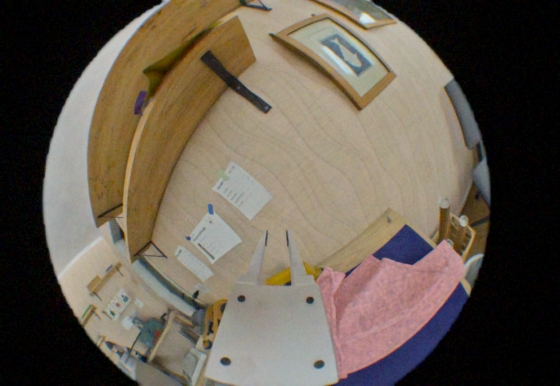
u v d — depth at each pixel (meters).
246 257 0.458
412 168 0.257
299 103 0.265
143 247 0.479
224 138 0.319
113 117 0.180
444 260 0.070
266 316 0.066
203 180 0.371
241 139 0.316
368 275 0.235
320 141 0.292
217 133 0.316
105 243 0.983
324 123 0.274
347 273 0.298
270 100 0.271
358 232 0.365
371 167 0.291
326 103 0.253
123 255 0.874
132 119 0.273
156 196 0.370
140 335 0.434
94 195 0.248
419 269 0.118
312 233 0.386
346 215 0.351
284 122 0.288
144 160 0.216
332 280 0.288
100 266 0.701
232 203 0.383
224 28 0.083
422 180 0.258
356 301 0.192
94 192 0.243
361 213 0.342
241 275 0.111
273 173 0.338
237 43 0.137
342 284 0.278
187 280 0.623
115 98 0.136
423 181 0.257
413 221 0.316
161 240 0.521
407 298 0.105
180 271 0.596
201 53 0.115
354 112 0.247
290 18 0.132
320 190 0.337
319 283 0.323
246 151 0.326
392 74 0.144
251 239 0.423
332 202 0.343
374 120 0.242
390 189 0.299
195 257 0.509
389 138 0.248
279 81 0.247
